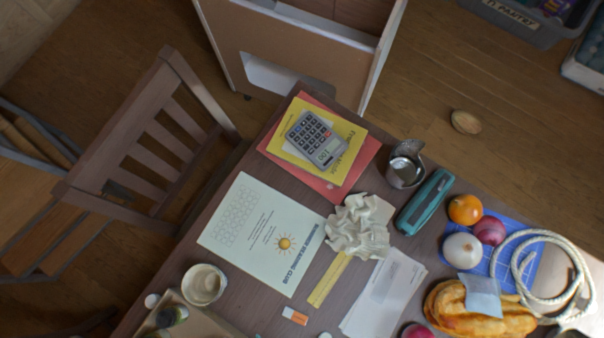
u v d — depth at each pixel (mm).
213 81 1921
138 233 1756
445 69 1924
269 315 960
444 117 1868
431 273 979
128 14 2008
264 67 1802
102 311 1553
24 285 1710
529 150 1828
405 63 1934
